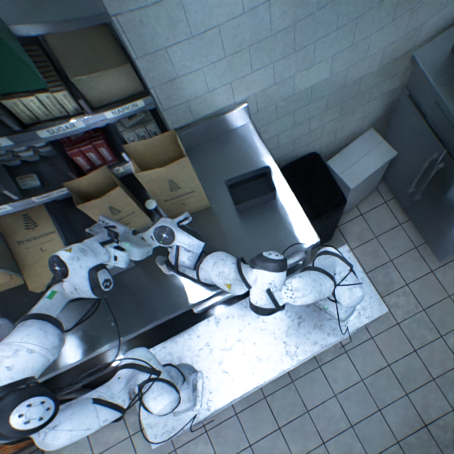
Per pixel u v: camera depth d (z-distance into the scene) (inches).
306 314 61.87
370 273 93.83
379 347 88.78
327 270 45.24
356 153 84.11
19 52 10.64
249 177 54.16
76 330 53.99
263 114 65.77
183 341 60.68
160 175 47.69
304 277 41.56
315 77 64.52
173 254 48.19
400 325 90.23
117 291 55.53
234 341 60.65
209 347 60.40
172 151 50.75
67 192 50.06
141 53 47.23
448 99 64.41
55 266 39.61
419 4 64.75
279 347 60.38
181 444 83.13
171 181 49.63
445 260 94.74
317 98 69.44
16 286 55.72
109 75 41.21
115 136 49.51
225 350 60.26
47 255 55.31
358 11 58.46
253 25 51.02
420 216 87.70
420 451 82.80
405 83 80.45
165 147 49.58
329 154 89.83
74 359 52.91
